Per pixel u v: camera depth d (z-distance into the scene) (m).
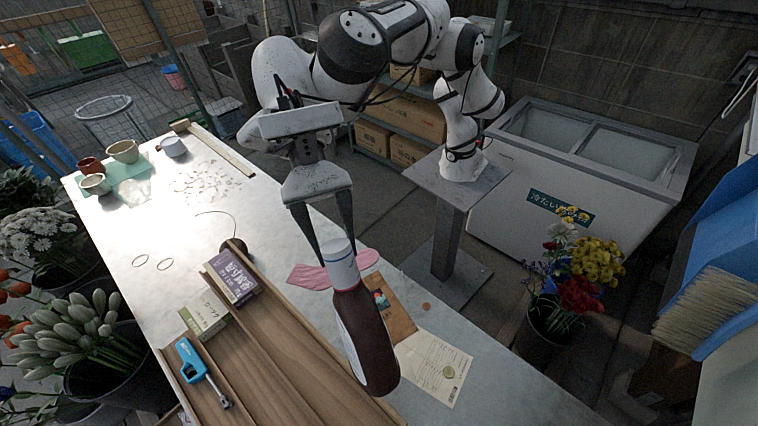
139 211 1.166
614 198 1.269
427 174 1.295
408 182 2.490
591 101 1.652
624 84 1.516
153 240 1.061
